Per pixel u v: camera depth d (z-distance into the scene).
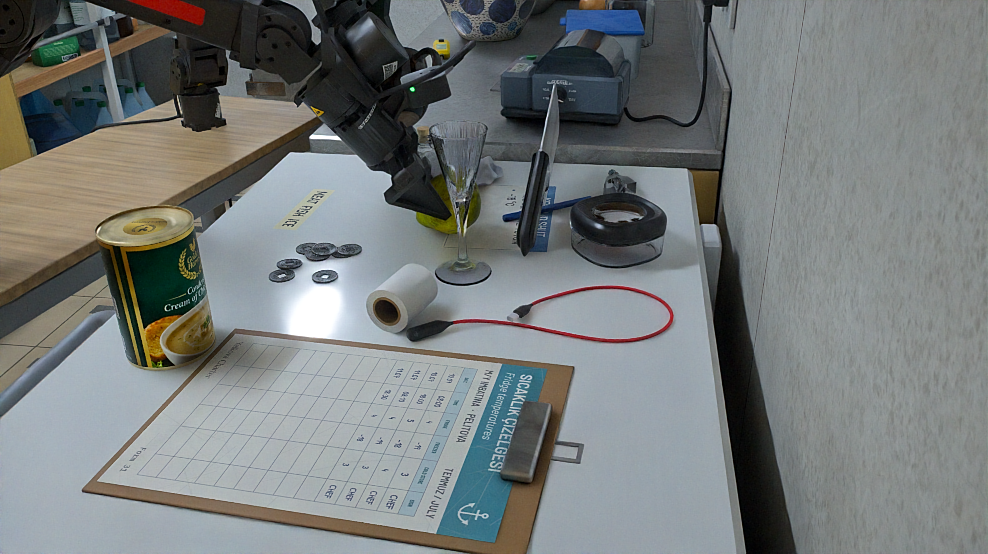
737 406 0.966
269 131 1.402
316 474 0.630
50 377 0.753
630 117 1.340
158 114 1.494
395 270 0.927
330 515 0.592
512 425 0.679
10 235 1.050
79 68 2.929
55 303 0.996
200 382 0.737
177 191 1.173
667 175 1.170
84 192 1.173
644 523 0.586
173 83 1.377
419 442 0.661
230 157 1.293
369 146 0.916
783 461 0.699
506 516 0.590
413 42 1.874
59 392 0.733
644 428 0.679
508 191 1.124
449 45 1.786
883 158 0.479
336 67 0.868
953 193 0.375
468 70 1.651
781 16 0.832
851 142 0.548
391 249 0.974
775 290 0.778
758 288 0.871
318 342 0.793
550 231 1.012
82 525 0.592
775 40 0.858
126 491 0.617
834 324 0.563
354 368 0.753
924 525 0.386
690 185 1.142
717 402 0.709
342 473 0.631
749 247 0.947
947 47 0.393
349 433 0.672
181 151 1.319
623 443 0.663
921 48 0.427
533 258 0.949
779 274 0.763
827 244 0.595
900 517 0.418
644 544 0.569
